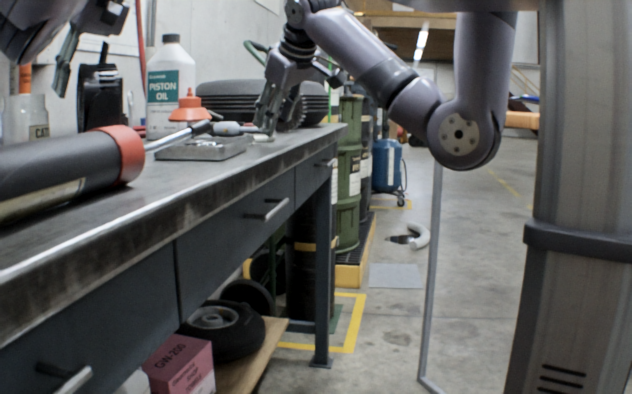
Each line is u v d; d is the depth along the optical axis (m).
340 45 0.699
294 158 0.922
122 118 0.949
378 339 2.092
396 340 2.079
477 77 0.608
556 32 0.339
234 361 1.519
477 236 3.738
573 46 0.325
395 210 4.630
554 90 0.349
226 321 1.646
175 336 1.317
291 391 1.674
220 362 1.471
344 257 2.763
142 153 0.476
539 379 0.356
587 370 0.329
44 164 0.330
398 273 2.925
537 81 15.203
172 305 0.520
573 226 0.343
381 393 1.664
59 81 0.672
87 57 1.310
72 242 0.287
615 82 0.309
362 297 2.566
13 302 0.225
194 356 1.213
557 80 0.344
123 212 0.369
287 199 0.882
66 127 1.242
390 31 9.716
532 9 0.468
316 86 1.459
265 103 0.858
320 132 1.279
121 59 1.501
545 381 0.352
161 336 0.492
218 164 0.650
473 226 4.045
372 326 2.222
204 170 0.595
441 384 1.708
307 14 0.717
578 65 0.325
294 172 1.126
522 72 15.242
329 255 1.795
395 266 3.050
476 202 5.026
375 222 4.171
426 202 5.006
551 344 0.348
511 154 9.965
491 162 8.479
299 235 2.151
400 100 0.660
